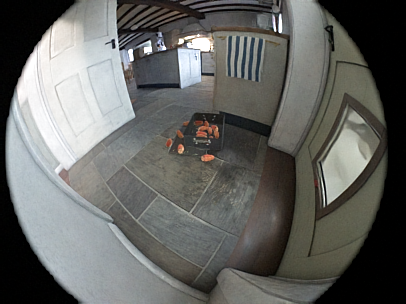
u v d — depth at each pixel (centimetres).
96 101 83.8
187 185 66.2
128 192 62.4
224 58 72.3
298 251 21.8
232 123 108.8
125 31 225.6
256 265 30.0
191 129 102.7
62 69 33.0
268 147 85.5
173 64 191.9
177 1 118.1
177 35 295.0
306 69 35.8
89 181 66.3
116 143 99.7
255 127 97.3
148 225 48.6
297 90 48.4
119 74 92.6
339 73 14.7
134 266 23.3
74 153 79.1
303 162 56.5
